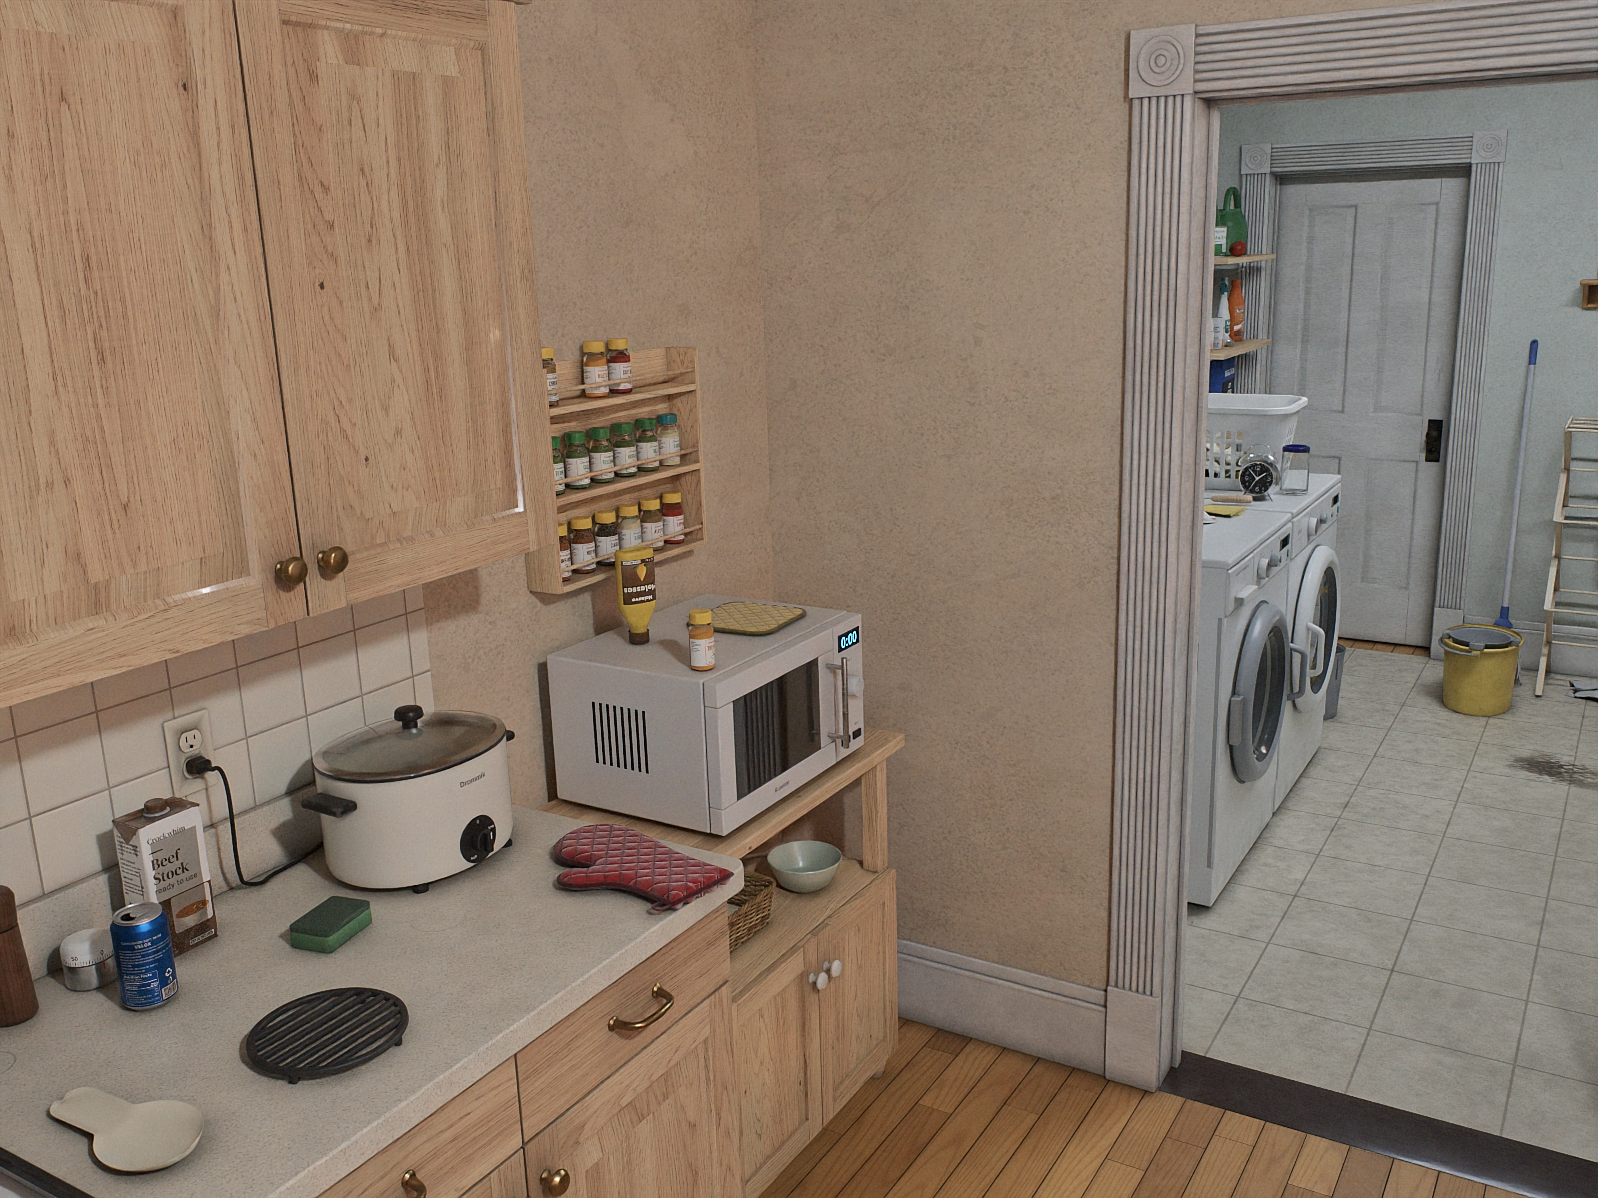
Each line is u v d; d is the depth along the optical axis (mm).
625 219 2667
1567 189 5299
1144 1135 2873
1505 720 5170
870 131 2874
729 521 3076
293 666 2103
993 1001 3184
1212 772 3691
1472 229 5476
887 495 3048
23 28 1356
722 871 1986
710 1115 2113
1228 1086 3019
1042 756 2997
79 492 1453
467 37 1843
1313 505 4352
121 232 1463
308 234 1670
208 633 1601
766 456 3177
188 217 1530
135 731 1890
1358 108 5605
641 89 2668
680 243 2822
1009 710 3013
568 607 2642
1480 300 5517
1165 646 2775
